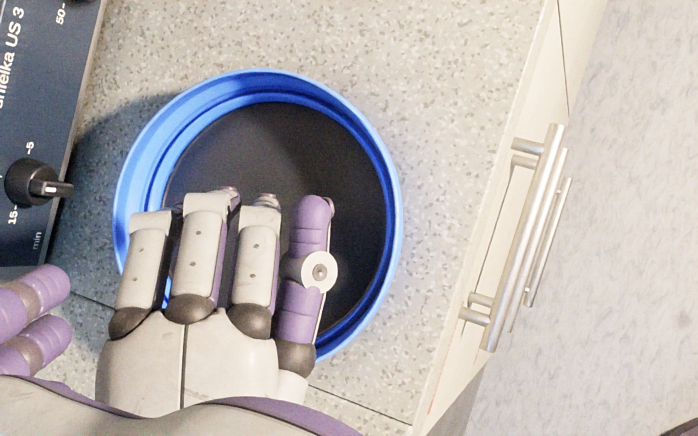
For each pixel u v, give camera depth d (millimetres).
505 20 403
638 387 1205
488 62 405
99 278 481
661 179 1205
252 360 271
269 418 115
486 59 405
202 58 462
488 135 404
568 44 785
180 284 281
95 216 483
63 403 138
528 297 885
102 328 479
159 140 449
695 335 1181
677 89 1202
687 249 1189
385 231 418
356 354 423
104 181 482
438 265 410
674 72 1204
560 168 614
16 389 142
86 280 484
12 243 438
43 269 242
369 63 427
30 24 408
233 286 287
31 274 237
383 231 418
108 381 269
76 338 485
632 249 1215
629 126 1223
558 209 877
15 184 417
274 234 304
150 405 264
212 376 266
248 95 437
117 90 481
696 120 1191
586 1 827
